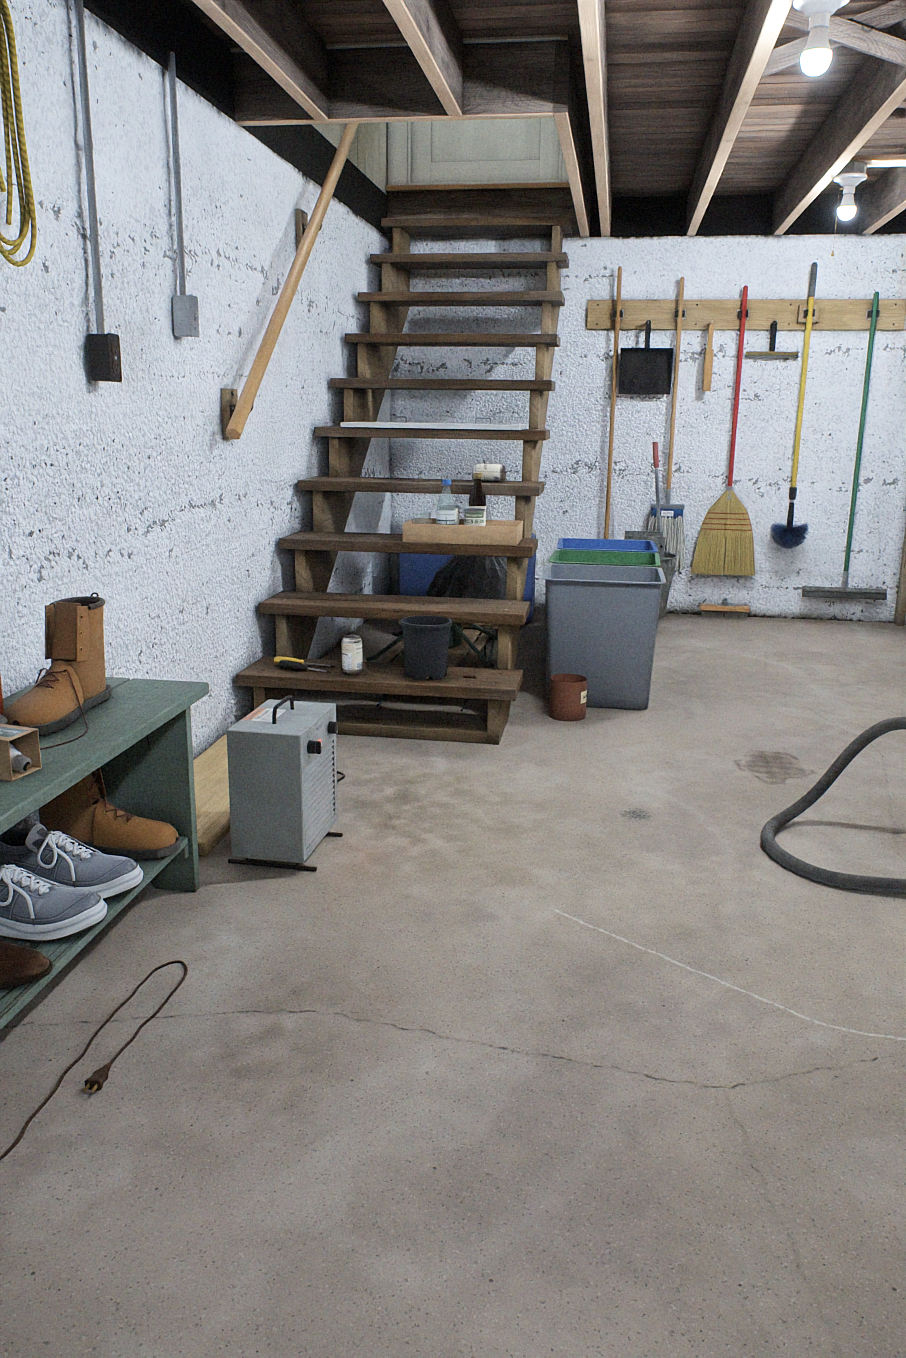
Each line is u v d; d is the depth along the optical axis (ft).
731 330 16.492
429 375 17.395
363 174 15.169
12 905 5.729
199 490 9.748
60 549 7.368
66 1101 5.057
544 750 10.427
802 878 7.617
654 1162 4.701
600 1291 4.006
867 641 15.729
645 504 17.361
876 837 8.381
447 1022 5.757
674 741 10.774
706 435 16.954
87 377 7.607
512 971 6.292
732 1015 5.863
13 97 6.244
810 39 6.960
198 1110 5.006
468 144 16.545
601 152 11.143
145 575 8.688
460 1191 4.510
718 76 10.616
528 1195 4.492
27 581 6.938
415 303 15.113
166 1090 5.150
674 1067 5.388
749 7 8.525
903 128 12.422
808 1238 4.279
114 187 7.845
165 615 9.101
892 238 15.808
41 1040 5.541
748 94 9.079
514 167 16.488
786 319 16.244
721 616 17.326
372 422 13.748
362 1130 4.883
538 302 14.738
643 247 16.386
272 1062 5.382
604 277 16.591
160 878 7.278
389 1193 4.492
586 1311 3.916
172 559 9.199
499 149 16.491
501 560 15.326
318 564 12.576
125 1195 4.460
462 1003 5.944
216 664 10.377
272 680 10.708
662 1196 4.497
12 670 6.823
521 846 8.109
